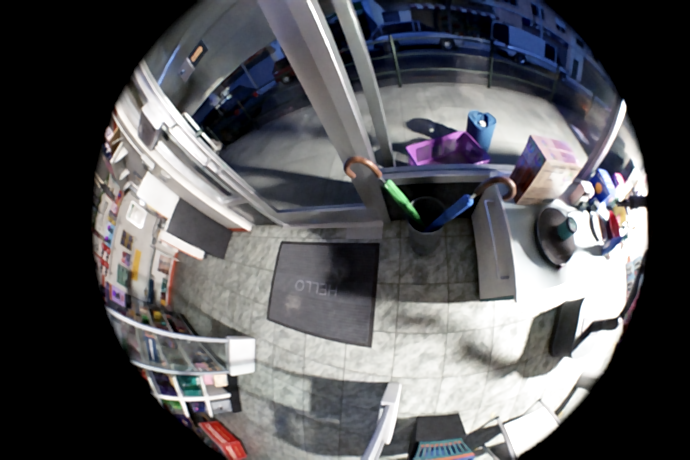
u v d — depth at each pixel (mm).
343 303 1124
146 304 925
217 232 1574
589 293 486
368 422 630
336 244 1354
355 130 614
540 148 364
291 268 1348
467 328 849
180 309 1506
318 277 1257
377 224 1347
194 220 1250
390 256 1210
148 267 1303
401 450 402
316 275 1270
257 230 1674
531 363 524
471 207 1056
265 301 1266
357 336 993
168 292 1729
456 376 703
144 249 1263
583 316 326
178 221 1033
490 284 727
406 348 893
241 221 1579
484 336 784
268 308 1224
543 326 628
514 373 548
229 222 1529
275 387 853
